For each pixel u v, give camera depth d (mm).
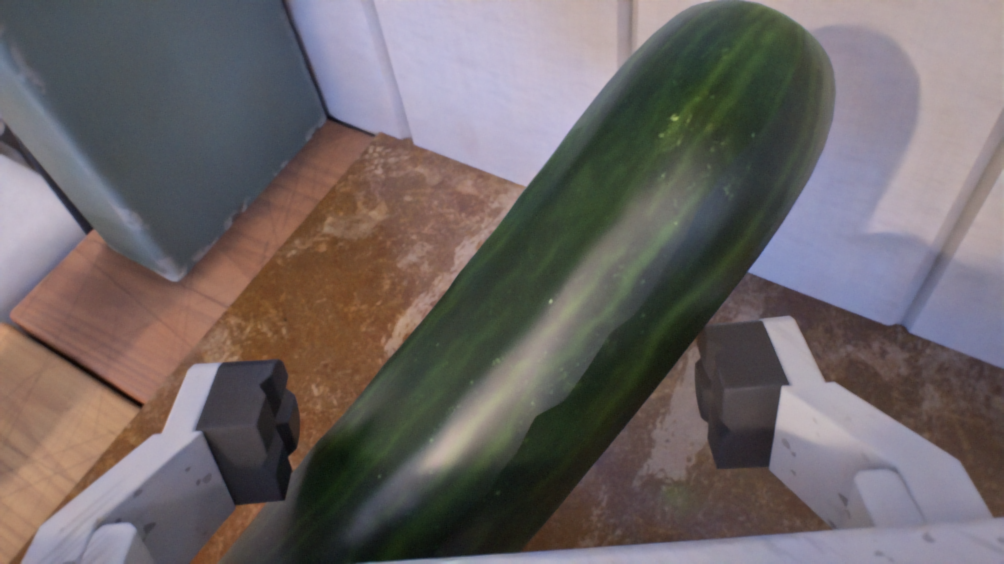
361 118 318
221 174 287
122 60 235
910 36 172
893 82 182
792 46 113
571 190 120
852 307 248
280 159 311
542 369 116
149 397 263
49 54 215
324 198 302
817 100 114
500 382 117
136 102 244
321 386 257
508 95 259
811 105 113
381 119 311
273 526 134
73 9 216
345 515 124
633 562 88
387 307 271
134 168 253
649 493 225
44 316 287
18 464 255
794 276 251
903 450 106
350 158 313
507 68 250
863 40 178
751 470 226
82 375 271
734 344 127
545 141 267
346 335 266
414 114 296
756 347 126
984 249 205
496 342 119
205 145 275
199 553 231
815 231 232
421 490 120
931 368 236
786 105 111
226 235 298
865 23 175
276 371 134
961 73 172
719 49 113
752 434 125
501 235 130
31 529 242
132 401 277
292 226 297
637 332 114
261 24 276
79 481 248
